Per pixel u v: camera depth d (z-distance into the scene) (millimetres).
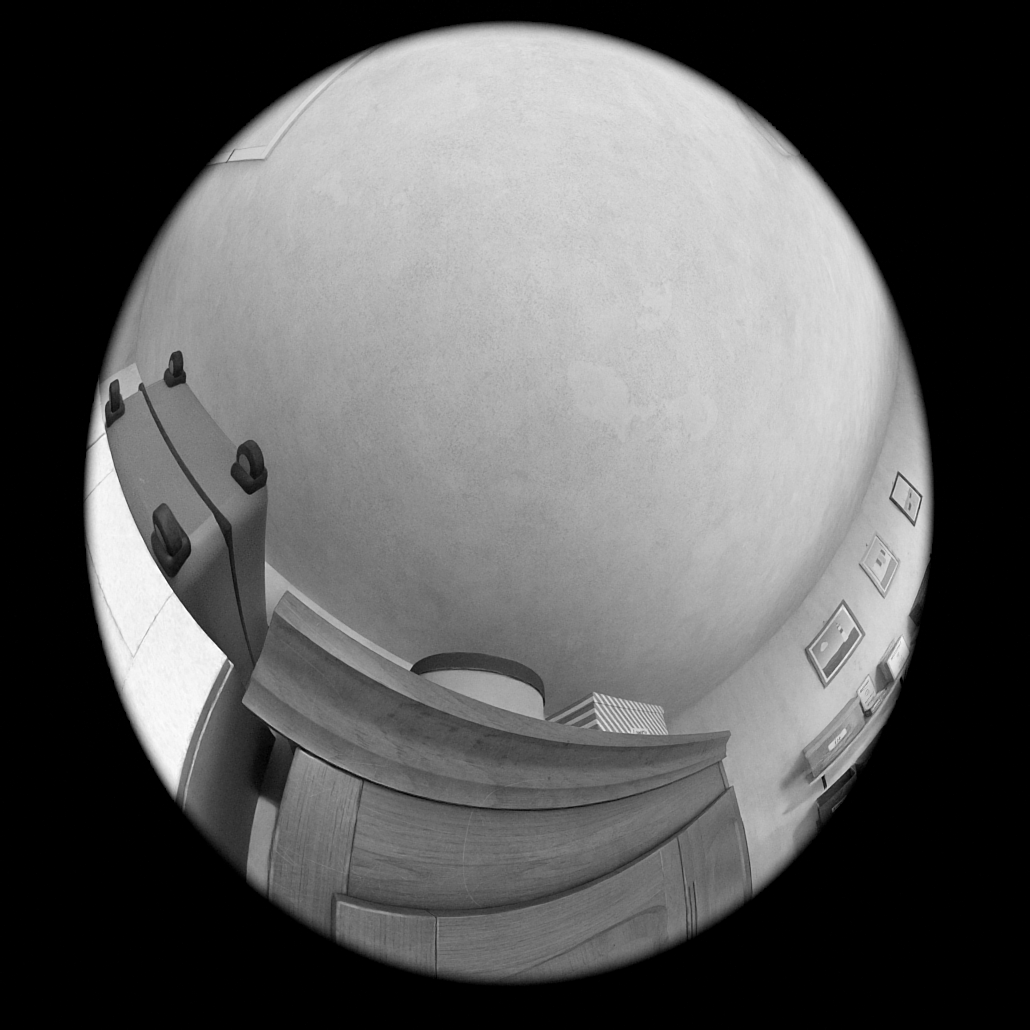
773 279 259
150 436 95
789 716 548
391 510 516
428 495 502
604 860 145
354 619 681
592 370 403
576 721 574
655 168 208
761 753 569
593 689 863
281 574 617
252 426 416
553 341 384
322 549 566
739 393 397
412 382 409
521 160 232
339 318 347
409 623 673
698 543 564
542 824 173
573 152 217
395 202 260
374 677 161
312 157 151
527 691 460
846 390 314
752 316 317
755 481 486
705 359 377
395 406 426
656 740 304
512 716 214
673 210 250
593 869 132
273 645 130
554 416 439
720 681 1037
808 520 550
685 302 334
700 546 568
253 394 384
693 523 537
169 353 245
